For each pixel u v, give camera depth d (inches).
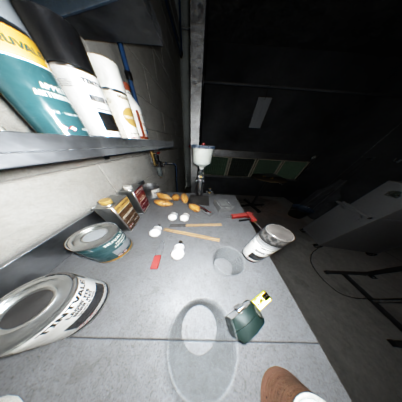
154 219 20.25
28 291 7.09
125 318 8.94
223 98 53.96
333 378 7.09
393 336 27.95
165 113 41.21
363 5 29.32
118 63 18.57
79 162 14.05
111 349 7.60
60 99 6.11
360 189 53.59
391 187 33.00
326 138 65.79
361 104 54.41
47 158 4.07
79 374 6.74
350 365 23.81
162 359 7.36
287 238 9.28
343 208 43.49
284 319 9.40
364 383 22.04
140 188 20.13
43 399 6.06
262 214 74.76
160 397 6.27
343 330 28.41
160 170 35.33
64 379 6.58
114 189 20.23
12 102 5.49
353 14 31.37
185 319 9.08
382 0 28.14
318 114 57.63
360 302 33.91
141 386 6.52
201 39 19.93
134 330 8.41
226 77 48.91
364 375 22.83
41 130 6.35
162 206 24.38
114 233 11.73
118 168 20.63
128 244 13.99
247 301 9.62
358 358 24.68
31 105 5.60
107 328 8.42
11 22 4.45
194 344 7.98
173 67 45.40
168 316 9.18
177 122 59.15
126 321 8.80
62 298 6.76
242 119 59.94
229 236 17.53
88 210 15.73
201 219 21.02
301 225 66.38
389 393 21.26
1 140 3.12
